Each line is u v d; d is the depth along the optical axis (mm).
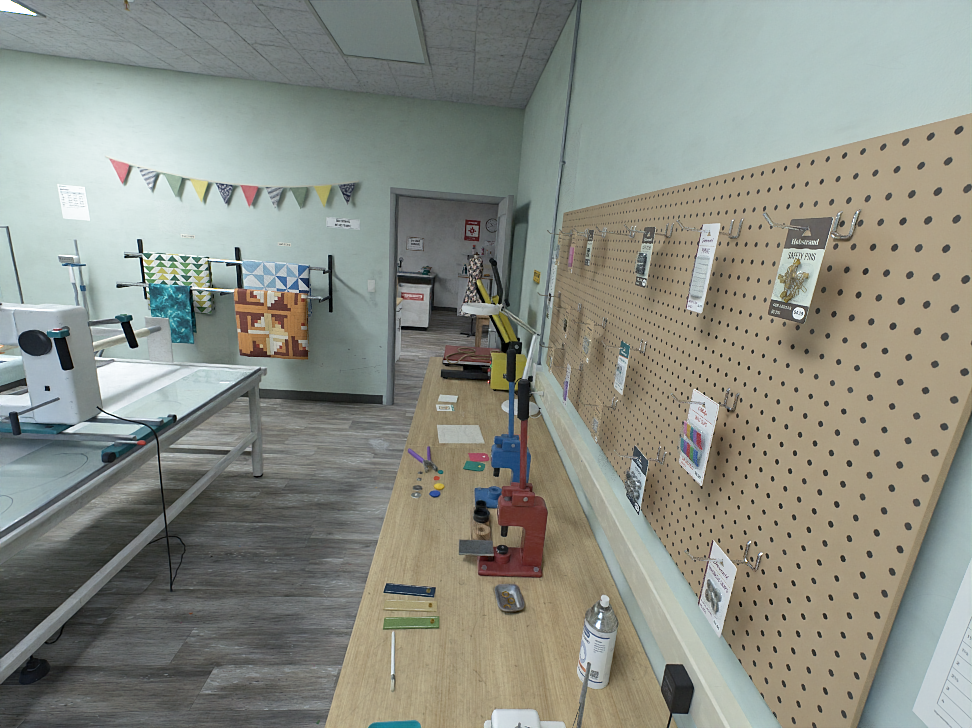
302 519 2824
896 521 461
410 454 1879
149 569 2354
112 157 4058
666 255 1002
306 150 4107
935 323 436
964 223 418
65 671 1828
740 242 740
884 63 545
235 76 3893
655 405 1009
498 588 1181
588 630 937
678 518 882
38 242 4213
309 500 3021
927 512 436
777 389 635
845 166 549
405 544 1339
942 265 434
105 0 2725
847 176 545
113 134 4012
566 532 1454
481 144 4159
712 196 832
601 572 1290
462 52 2957
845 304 534
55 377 1791
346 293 4453
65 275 4296
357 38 2864
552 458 1943
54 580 2253
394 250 4358
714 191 827
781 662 603
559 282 2069
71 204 4141
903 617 482
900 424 462
